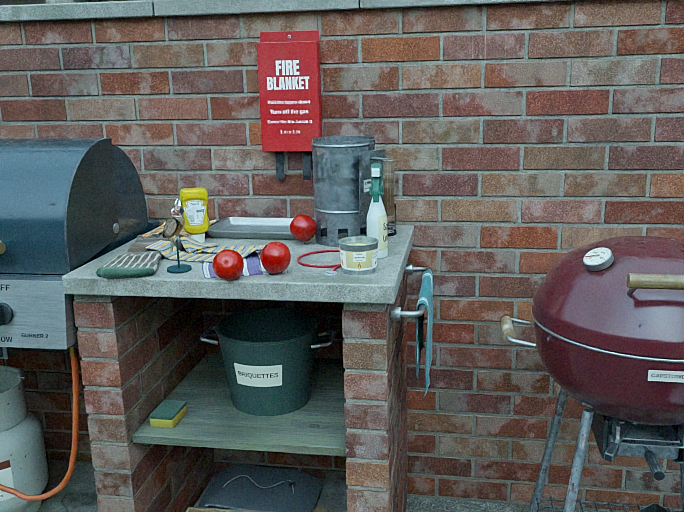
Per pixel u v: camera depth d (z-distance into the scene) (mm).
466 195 2035
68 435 2470
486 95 1957
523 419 2178
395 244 1854
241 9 1984
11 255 1705
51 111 2178
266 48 1980
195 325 2199
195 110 2102
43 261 1695
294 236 1857
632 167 1942
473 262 2081
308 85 1987
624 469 2170
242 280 1568
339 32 1979
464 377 2176
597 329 1398
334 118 2045
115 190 1923
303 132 2023
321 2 1944
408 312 1620
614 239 1577
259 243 1901
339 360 2209
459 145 2006
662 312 1354
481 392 2184
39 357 2408
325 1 1942
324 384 2043
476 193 2029
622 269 1432
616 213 1979
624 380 1394
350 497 1703
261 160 2107
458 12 1914
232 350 1818
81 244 1737
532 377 2140
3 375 2206
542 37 1895
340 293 1533
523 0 1860
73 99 2156
